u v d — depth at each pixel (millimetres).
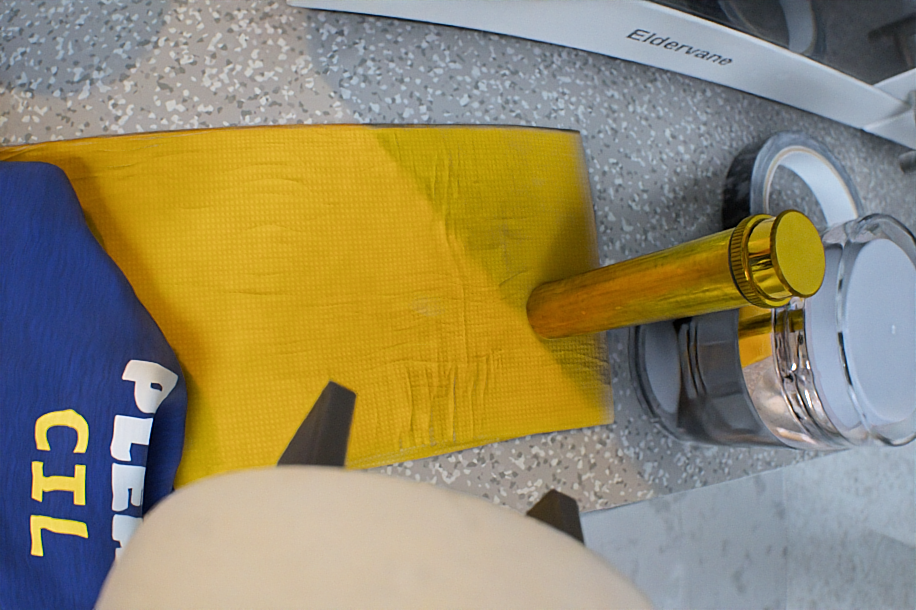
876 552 553
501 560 60
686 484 302
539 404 271
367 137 255
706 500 503
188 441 214
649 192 312
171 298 218
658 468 296
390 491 65
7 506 163
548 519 102
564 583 62
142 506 197
